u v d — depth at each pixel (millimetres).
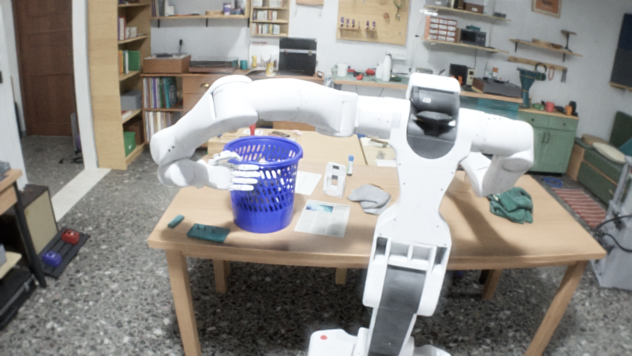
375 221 1432
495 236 1363
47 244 2212
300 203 1526
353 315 2036
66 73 3966
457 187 1749
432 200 946
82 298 1906
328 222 1405
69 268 2123
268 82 818
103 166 3527
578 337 1795
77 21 2938
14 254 1835
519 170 944
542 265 1332
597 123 4174
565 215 1531
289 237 1302
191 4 3734
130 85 3999
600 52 3821
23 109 4119
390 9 3731
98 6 2934
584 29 3728
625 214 2147
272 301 2103
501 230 1404
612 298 2084
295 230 1342
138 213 2835
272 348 1784
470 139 888
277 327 1921
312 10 3774
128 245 2444
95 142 3431
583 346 1728
